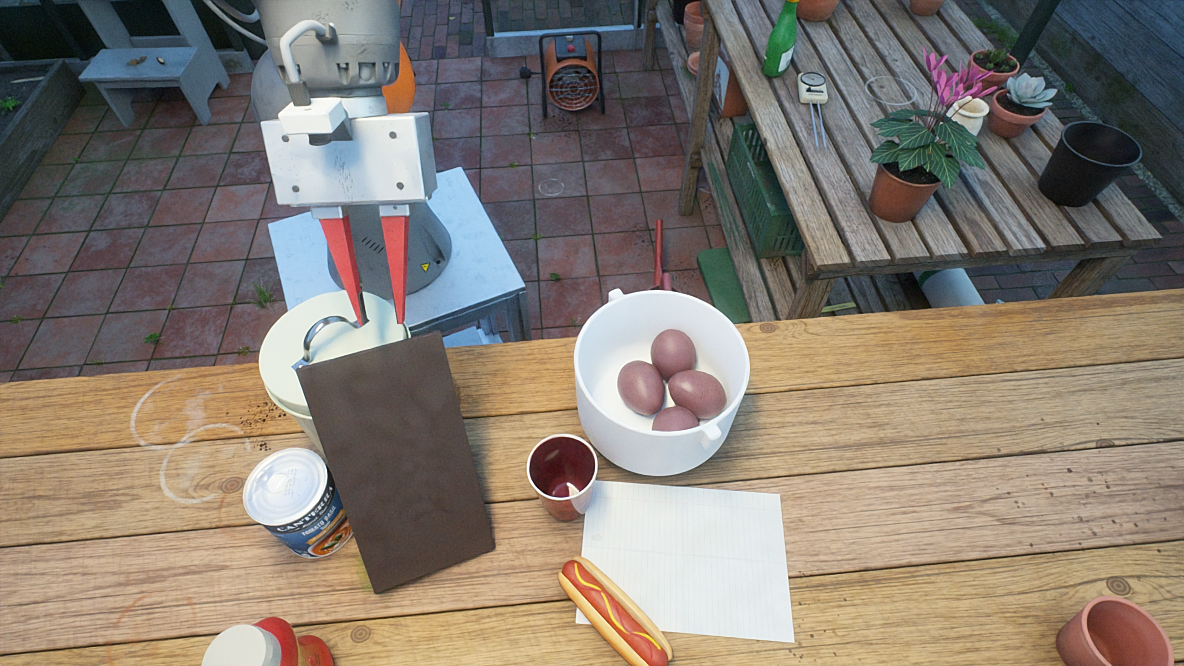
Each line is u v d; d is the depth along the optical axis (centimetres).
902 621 69.6
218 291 215.2
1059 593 71.1
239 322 207.2
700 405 77.2
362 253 112.3
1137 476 79.2
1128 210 118.8
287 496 67.5
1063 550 74.2
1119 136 115.6
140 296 214.3
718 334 78.2
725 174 202.1
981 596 71.0
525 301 124.0
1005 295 209.8
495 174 249.4
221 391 88.3
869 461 80.9
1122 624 65.3
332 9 46.8
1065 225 116.7
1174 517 76.1
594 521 76.6
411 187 53.9
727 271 213.6
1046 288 211.4
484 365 90.3
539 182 246.2
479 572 73.3
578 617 70.2
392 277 59.2
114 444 83.7
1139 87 246.5
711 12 165.7
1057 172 116.8
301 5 46.3
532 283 215.5
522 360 90.8
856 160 128.4
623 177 247.4
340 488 65.2
